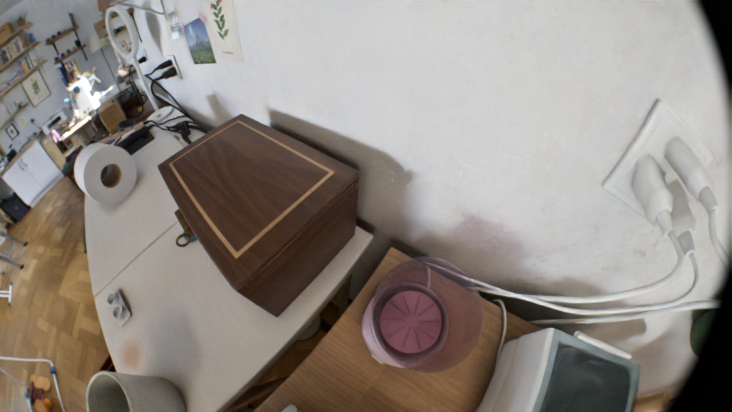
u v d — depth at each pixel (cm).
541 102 11.0
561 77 8.9
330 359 20.2
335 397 17.0
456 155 19.2
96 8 156.2
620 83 5.4
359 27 17.5
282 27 23.0
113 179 39.6
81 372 46.7
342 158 31.6
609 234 9.7
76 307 74.5
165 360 18.7
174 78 65.2
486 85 13.6
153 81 50.0
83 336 62.8
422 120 19.6
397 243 35.5
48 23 103.8
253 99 37.7
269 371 68.7
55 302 71.5
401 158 24.3
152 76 94.4
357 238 31.7
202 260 30.0
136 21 63.3
